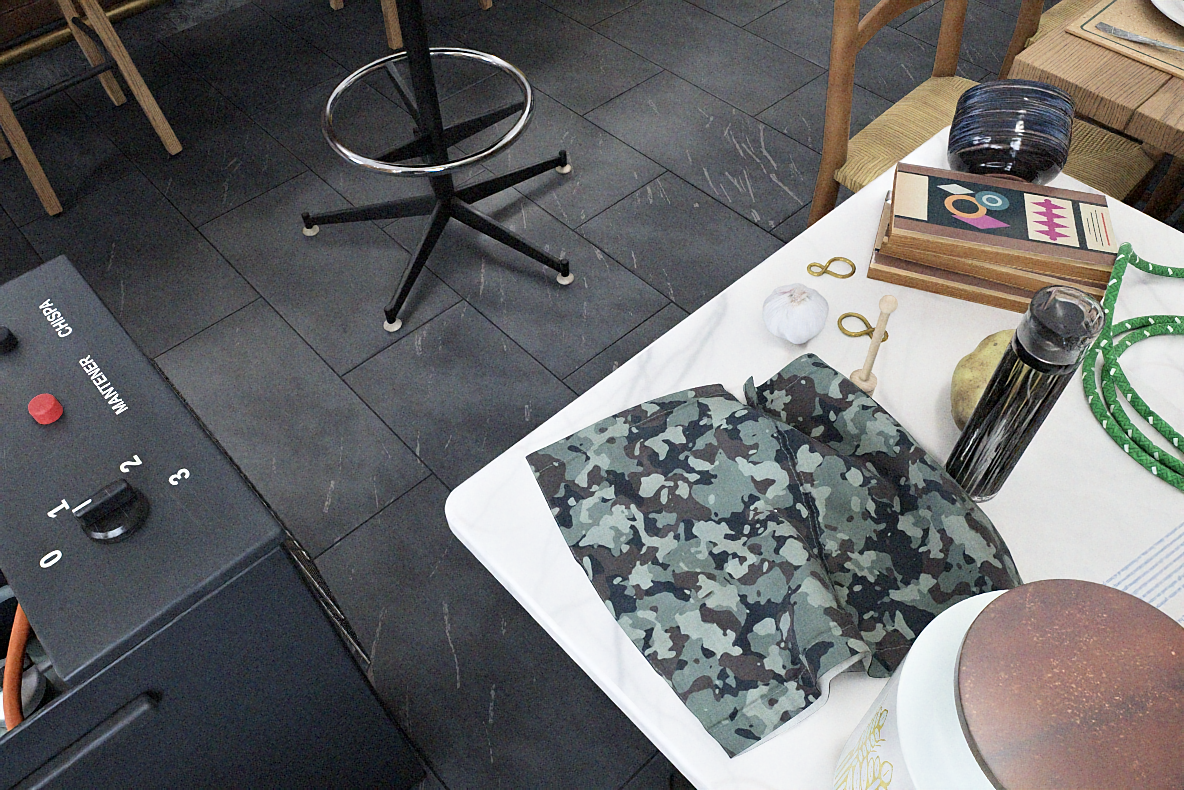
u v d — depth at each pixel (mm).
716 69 2293
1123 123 909
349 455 1561
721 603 556
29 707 824
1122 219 787
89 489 670
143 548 638
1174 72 925
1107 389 658
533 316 1759
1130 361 684
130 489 643
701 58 2327
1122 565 576
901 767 372
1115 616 362
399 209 1883
